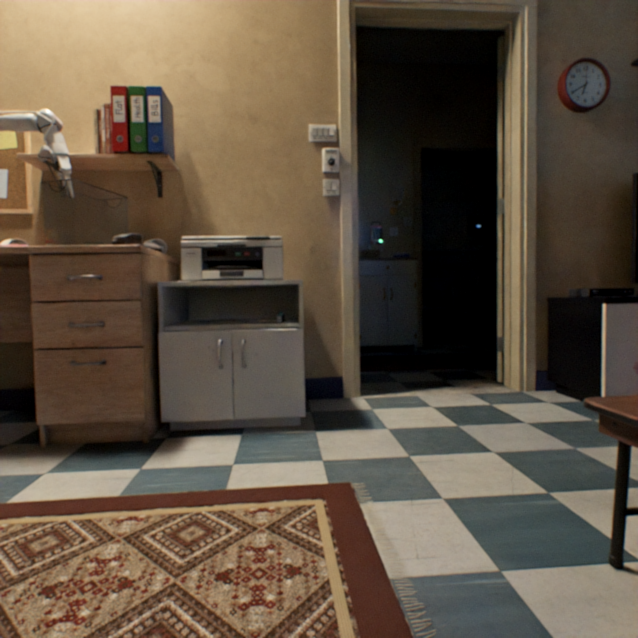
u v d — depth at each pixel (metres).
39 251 1.513
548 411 1.933
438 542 0.930
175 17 2.119
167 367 1.681
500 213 2.490
